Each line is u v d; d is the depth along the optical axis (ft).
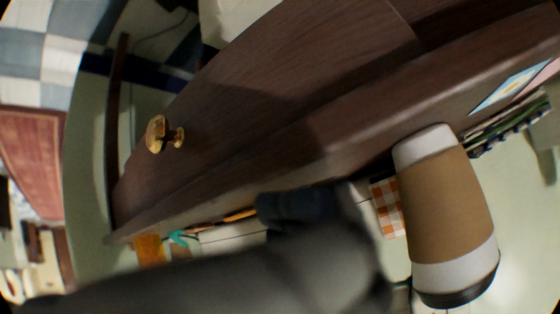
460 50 0.197
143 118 2.451
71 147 1.523
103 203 1.677
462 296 0.233
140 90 2.524
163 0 1.666
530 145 0.929
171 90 2.962
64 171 1.391
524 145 0.972
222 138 0.508
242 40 0.499
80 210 1.429
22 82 1.330
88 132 1.744
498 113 0.618
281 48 0.429
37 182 3.765
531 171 0.914
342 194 0.206
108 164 1.441
